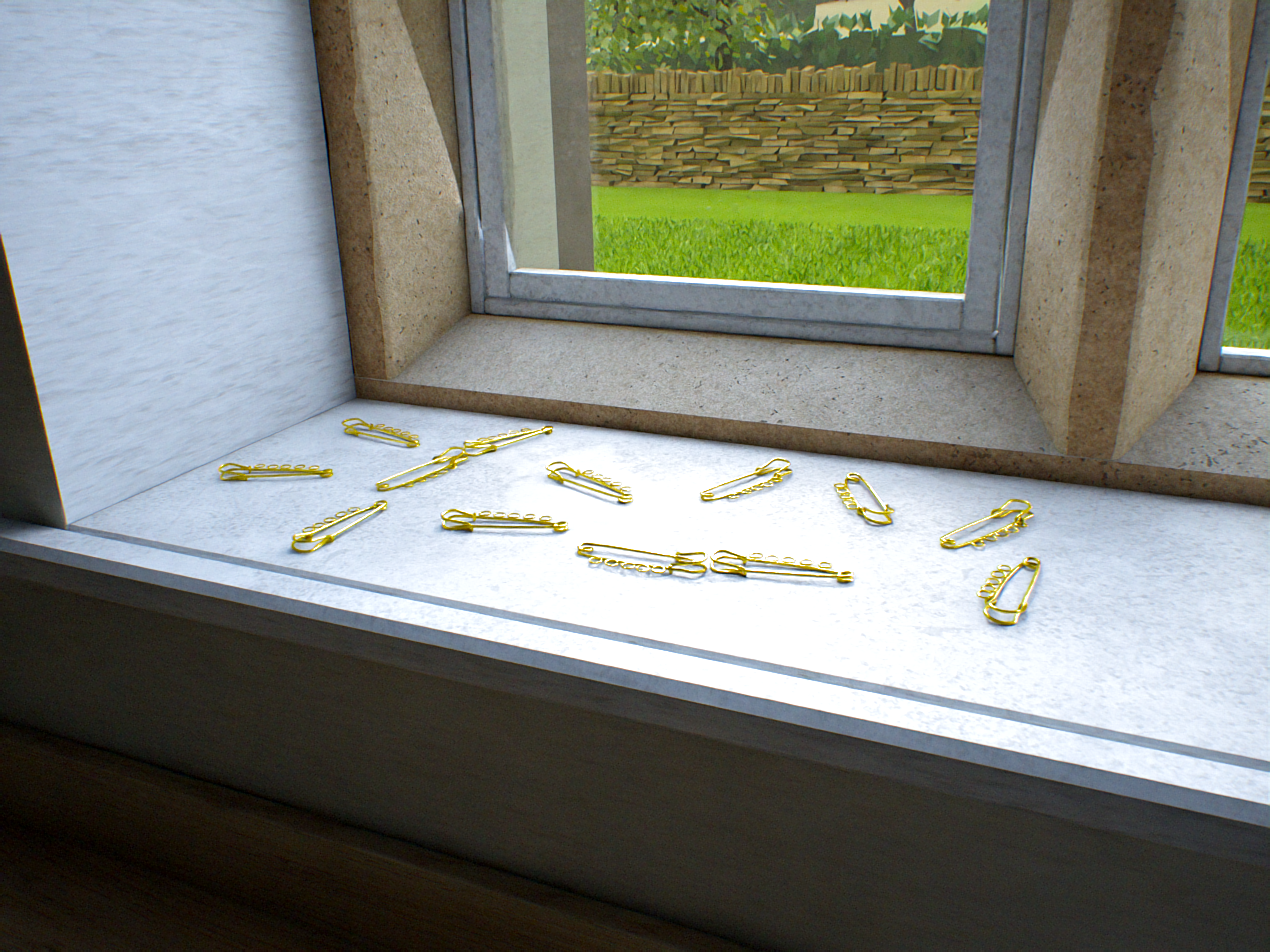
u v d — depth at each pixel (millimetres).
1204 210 698
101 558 657
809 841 551
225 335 811
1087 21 665
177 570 639
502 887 629
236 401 830
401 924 670
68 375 694
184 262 768
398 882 658
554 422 883
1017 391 779
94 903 737
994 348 814
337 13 842
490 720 613
